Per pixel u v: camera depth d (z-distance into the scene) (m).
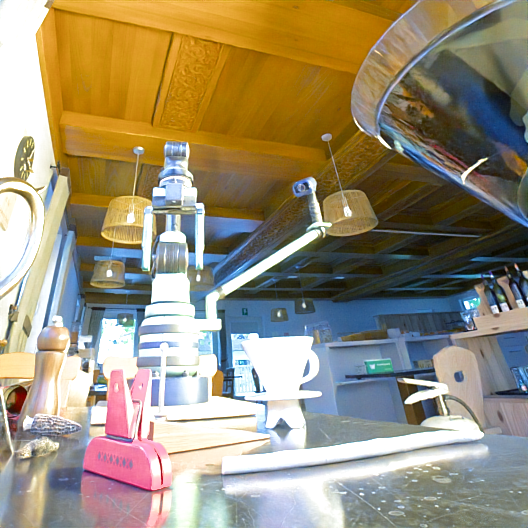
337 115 2.982
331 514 0.168
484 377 2.054
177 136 2.979
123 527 0.163
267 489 0.211
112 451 0.253
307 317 9.752
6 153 1.675
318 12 1.958
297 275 7.842
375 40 2.136
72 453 0.326
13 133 1.738
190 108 2.788
